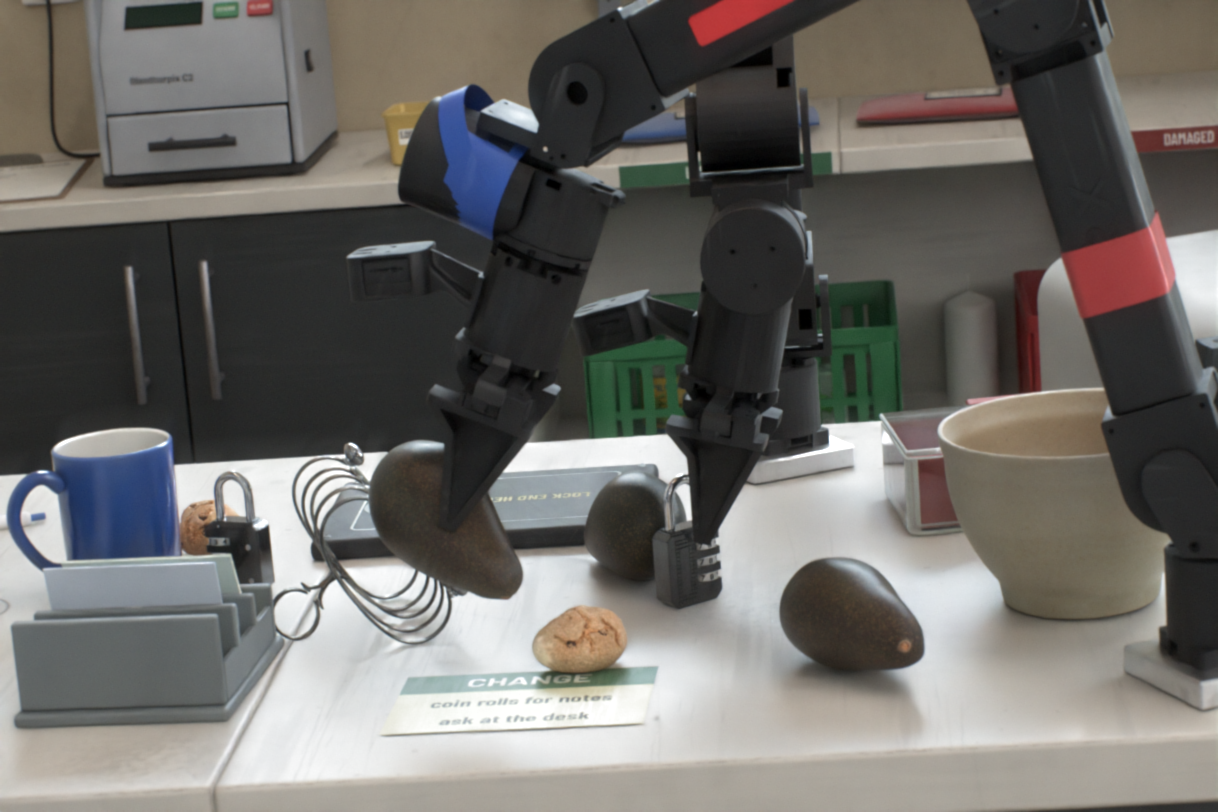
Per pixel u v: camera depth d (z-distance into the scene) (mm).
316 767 1720
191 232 3878
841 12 4205
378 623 1972
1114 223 1670
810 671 1812
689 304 4226
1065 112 1664
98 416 3940
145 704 1817
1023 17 1642
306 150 3938
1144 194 1688
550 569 2059
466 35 4245
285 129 3905
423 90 4266
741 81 1877
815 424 2249
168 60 3903
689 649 1870
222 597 1882
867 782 1677
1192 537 1685
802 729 1716
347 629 1965
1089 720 1693
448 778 1693
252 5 3905
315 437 3927
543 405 1841
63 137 4314
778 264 1830
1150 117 3837
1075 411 1956
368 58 4261
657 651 1871
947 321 4200
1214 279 2995
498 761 1705
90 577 1849
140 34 3910
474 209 1760
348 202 3847
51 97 4255
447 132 1754
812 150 3800
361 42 4257
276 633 1931
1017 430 1954
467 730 1756
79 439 2104
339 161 4023
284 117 3902
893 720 1718
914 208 4245
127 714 1814
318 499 2284
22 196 3916
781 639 1874
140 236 3884
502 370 1755
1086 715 1701
